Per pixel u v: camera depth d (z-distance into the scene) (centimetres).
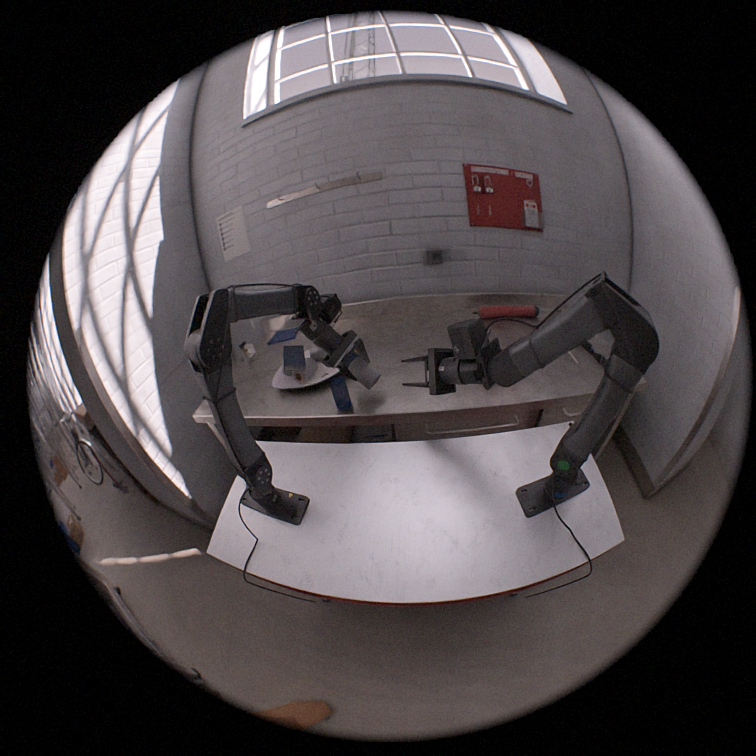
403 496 47.3
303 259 110.9
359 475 53.1
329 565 35.1
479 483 46.8
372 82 47.3
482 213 92.1
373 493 48.8
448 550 35.8
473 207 90.9
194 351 27.9
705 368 33.7
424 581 31.3
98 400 43.3
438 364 52.1
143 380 69.4
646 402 90.6
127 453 66.3
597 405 25.6
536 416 65.9
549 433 53.3
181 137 40.8
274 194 88.9
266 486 41.6
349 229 102.1
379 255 109.5
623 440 113.7
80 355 29.5
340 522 43.3
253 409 72.0
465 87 46.3
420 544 37.8
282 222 98.6
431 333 99.6
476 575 30.3
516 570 28.8
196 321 31.7
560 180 71.9
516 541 33.8
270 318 127.8
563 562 26.4
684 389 53.1
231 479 127.1
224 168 73.6
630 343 17.5
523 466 47.6
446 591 28.9
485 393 64.9
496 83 37.9
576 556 26.1
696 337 39.8
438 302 119.0
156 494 100.7
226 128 54.8
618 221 73.5
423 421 64.7
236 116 50.6
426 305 120.4
